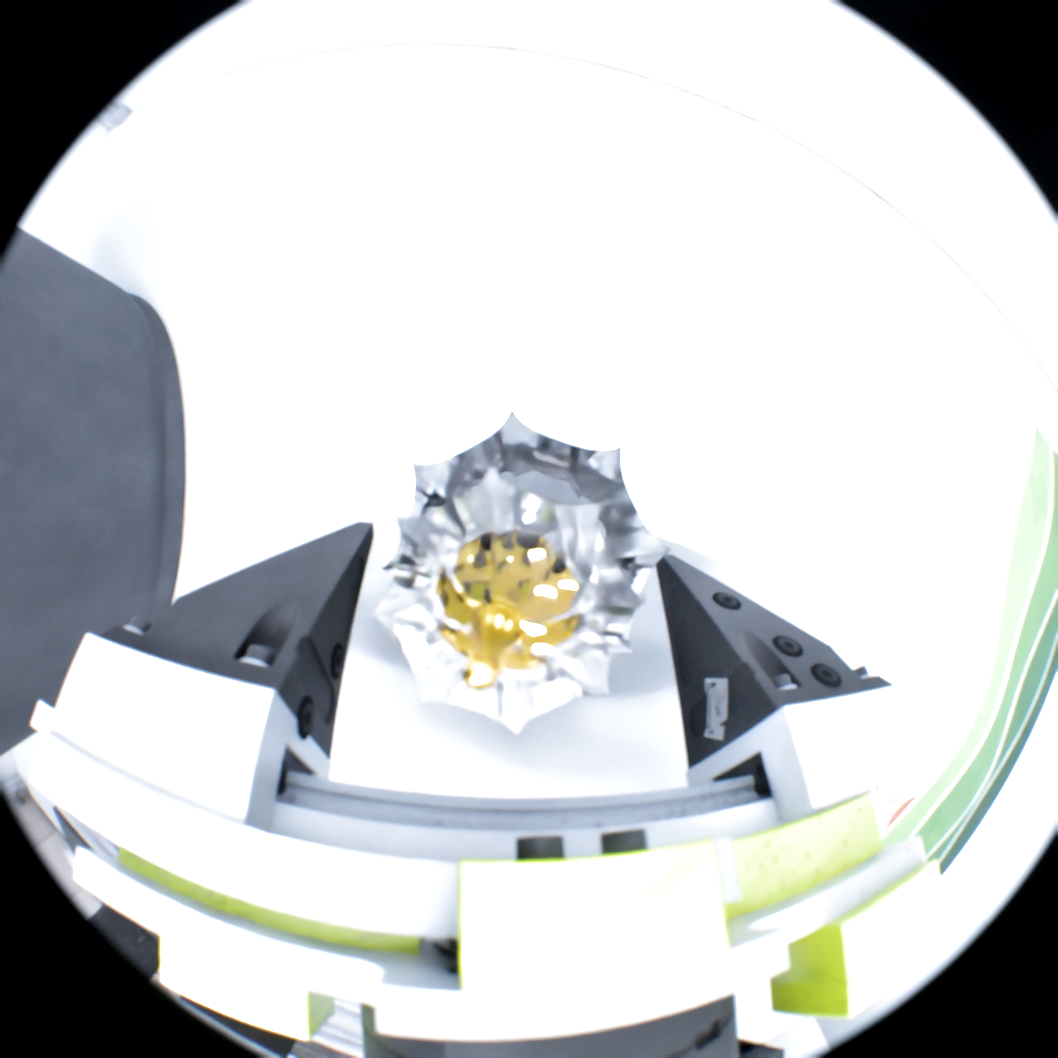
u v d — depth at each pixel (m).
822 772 0.054
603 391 0.152
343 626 0.091
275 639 0.066
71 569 0.089
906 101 0.069
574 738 0.162
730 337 0.149
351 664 0.162
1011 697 0.157
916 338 0.144
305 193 0.147
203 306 0.152
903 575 0.153
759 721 0.069
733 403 0.151
